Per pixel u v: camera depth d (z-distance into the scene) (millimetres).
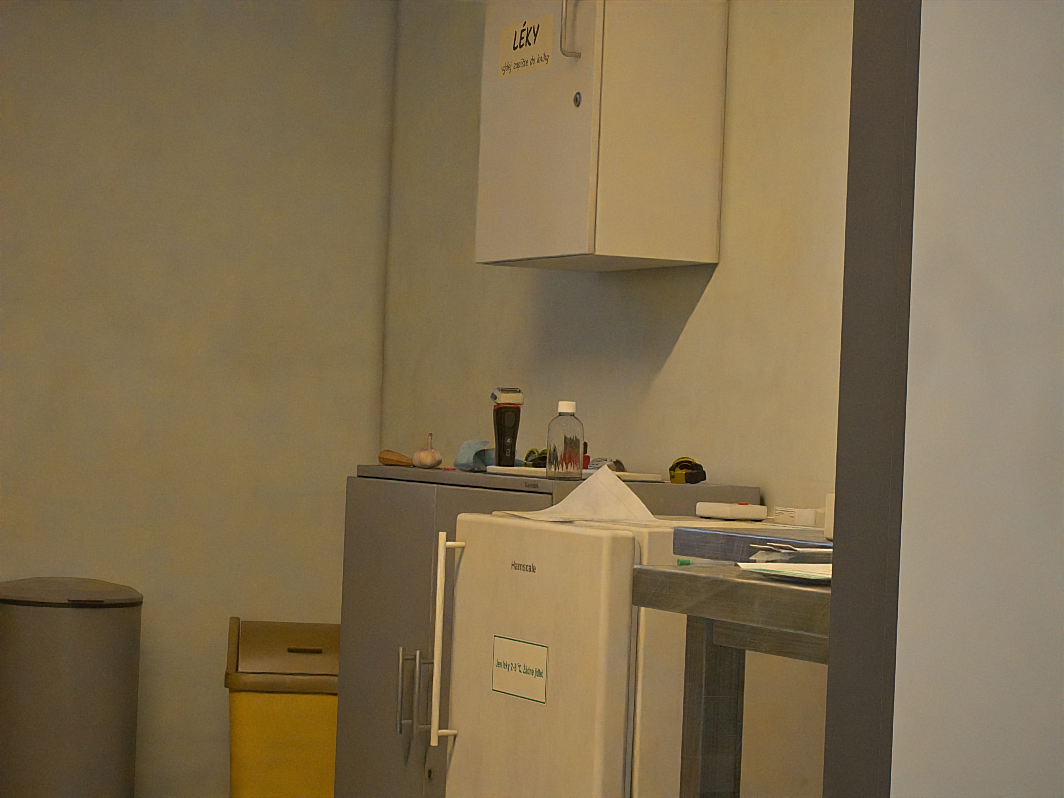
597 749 3915
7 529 6077
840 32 4614
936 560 1999
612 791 3921
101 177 6158
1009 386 1926
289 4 6341
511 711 4181
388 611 5196
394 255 6407
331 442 6396
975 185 1973
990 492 1942
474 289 5974
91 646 5784
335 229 6395
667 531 3954
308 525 6375
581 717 3960
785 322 4744
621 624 3924
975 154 1974
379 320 6444
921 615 2013
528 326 5710
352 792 5329
